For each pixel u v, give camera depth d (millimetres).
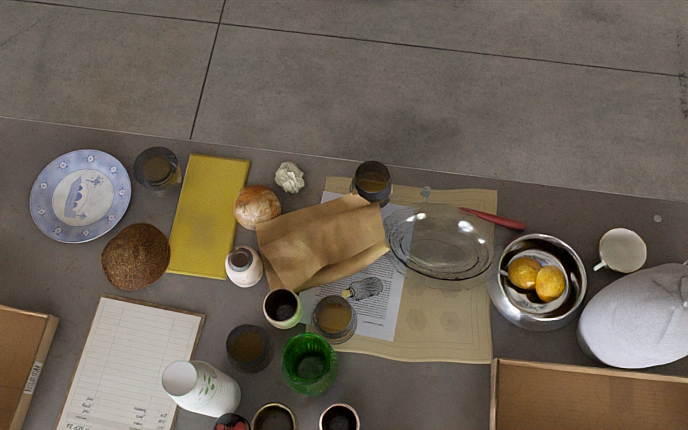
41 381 1284
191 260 1369
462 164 2264
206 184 1432
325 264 1321
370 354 1301
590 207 1414
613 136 2302
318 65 2411
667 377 1234
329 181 1437
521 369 1286
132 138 1477
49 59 2423
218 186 1430
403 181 1437
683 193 2223
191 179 1436
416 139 2300
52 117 2335
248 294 1346
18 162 1456
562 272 1314
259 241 1375
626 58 2419
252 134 2308
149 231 1385
